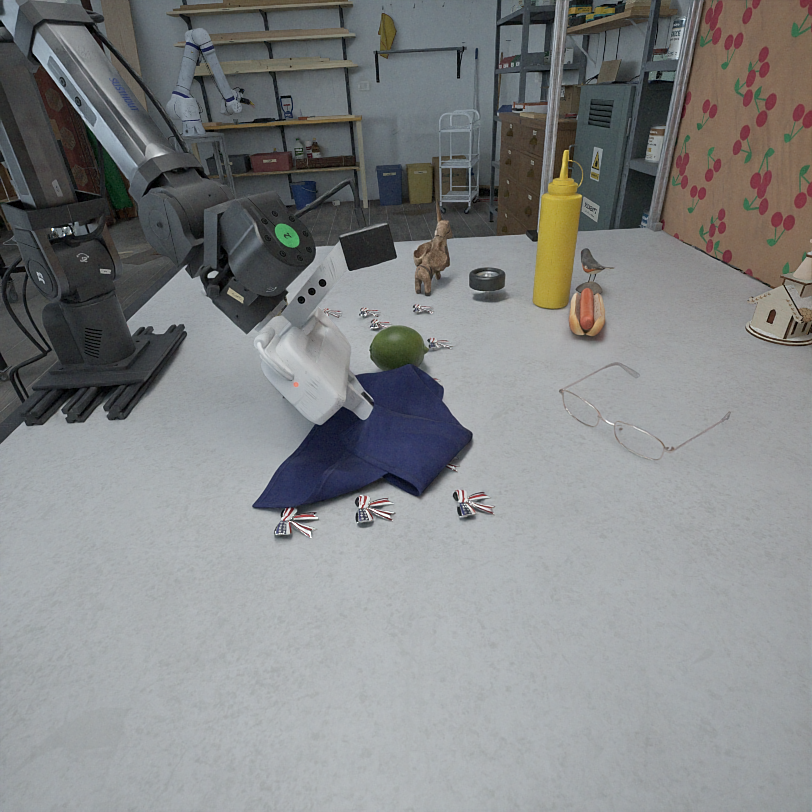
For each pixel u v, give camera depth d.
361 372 0.656
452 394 0.600
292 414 0.578
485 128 5.360
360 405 0.525
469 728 0.289
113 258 0.610
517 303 0.833
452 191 5.199
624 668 0.314
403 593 0.369
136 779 0.273
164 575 0.391
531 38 4.293
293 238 0.433
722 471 0.464
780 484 0.446
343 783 0.268
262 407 0.594
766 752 0.270
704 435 0.511
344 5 4.571
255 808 0.260
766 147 0.843
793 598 0.349
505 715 0.294
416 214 4.921
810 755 0.268
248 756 0.281
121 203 5.191
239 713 0.301
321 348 0.495
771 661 0.313
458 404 0.581
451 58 5.002
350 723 0.294
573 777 0.266
